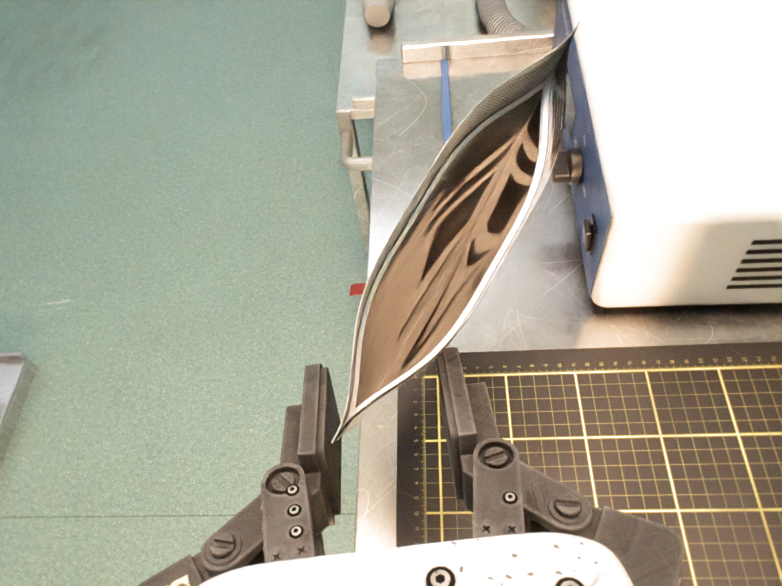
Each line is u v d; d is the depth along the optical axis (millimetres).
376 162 623
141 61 2255
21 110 2167
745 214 399
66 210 1871
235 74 2155
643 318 496
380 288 239
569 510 159
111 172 1944
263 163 1896
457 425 178
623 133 442
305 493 168
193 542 1292
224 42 2267
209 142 1974
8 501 1383
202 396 1478
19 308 1682
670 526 406
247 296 1626
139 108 2106
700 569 391
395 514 432
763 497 410
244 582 142
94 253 1764
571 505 161
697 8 511
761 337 477
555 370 475
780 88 450
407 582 136
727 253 428
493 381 476
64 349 1593
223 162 1917
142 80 2191
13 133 2101
